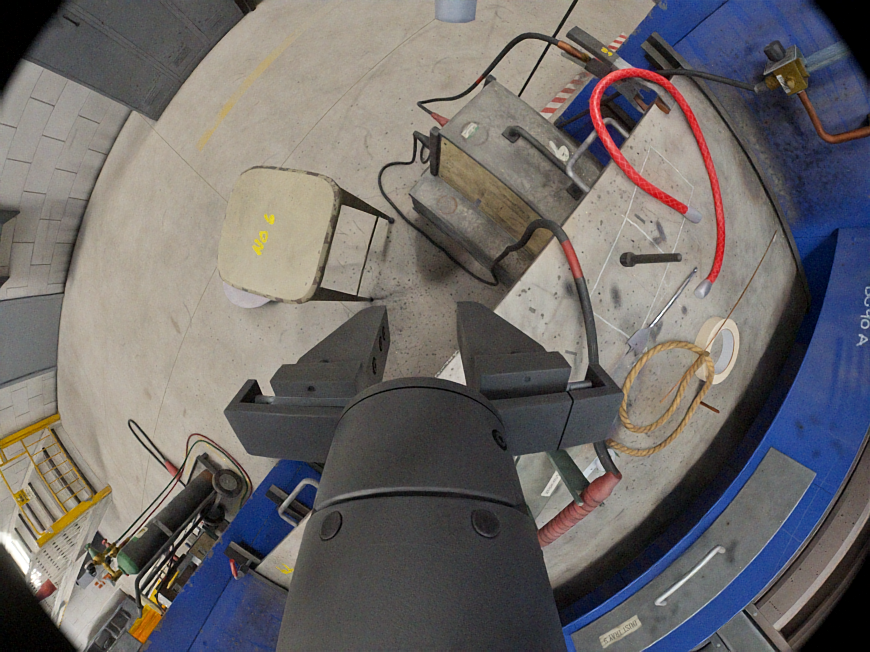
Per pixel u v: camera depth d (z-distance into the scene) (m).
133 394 1.284
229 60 1.002
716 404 0.374
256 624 0.302
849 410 0.112
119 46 0.448
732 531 0.190
